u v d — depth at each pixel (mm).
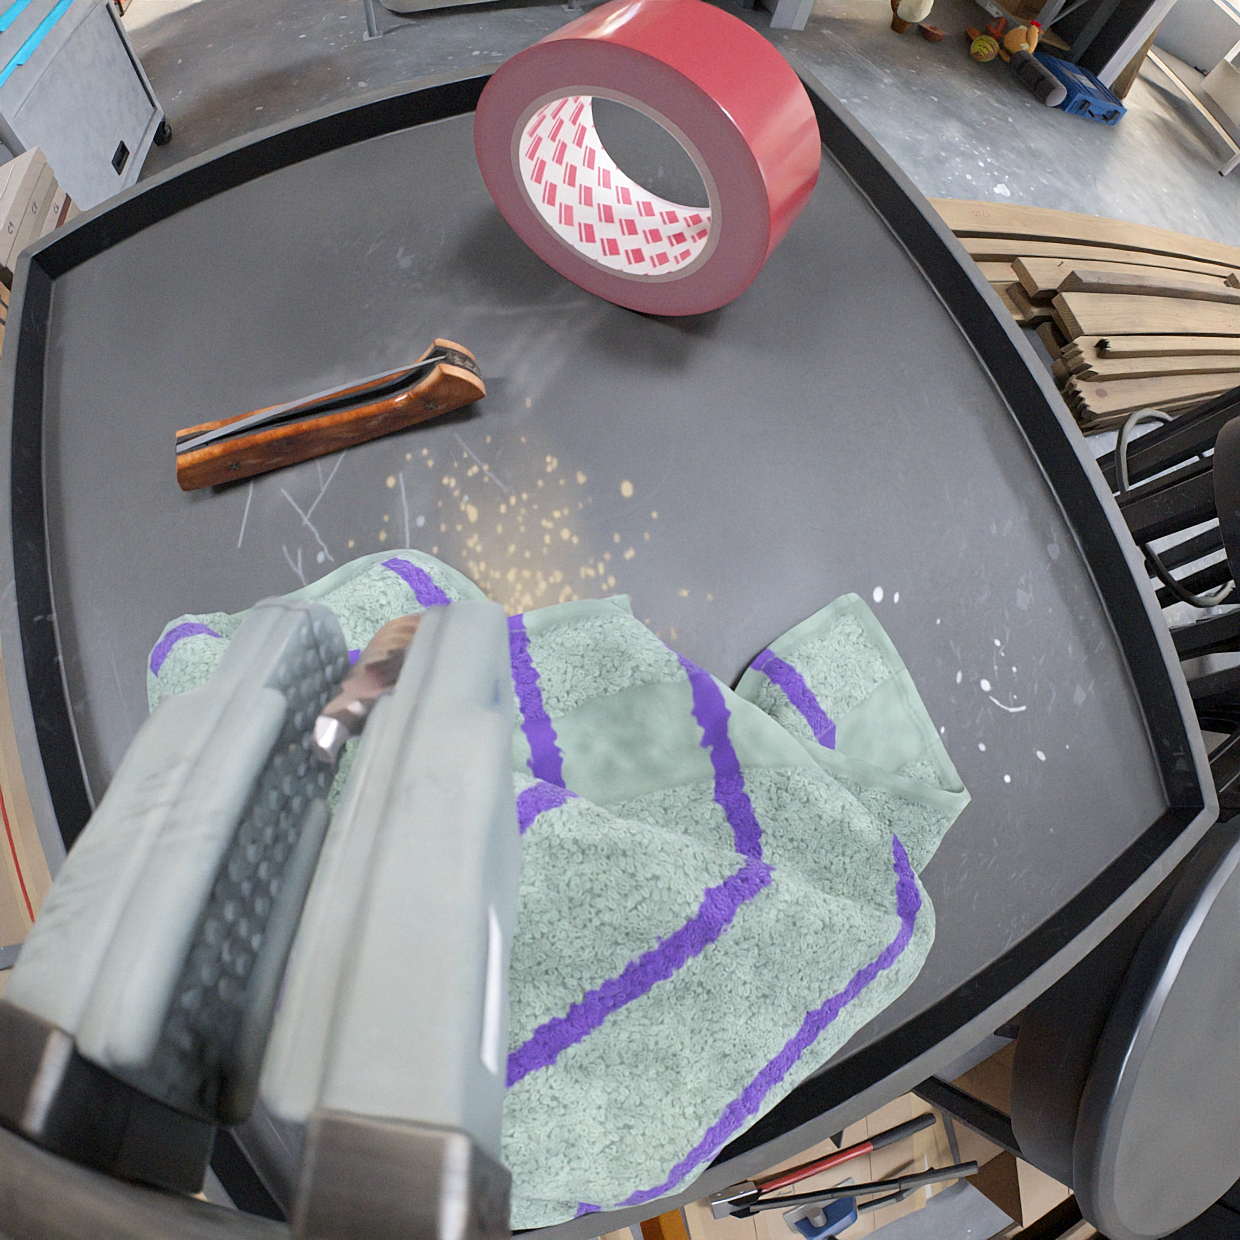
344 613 186
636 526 229
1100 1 1398
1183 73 1865
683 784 177
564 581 221
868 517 240
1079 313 1070
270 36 1282
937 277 270
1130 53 1462
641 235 232
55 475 207
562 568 222
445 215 252
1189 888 257
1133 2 1255
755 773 177
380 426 216
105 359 220
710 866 152
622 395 239
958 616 236
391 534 218
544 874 145
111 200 213
